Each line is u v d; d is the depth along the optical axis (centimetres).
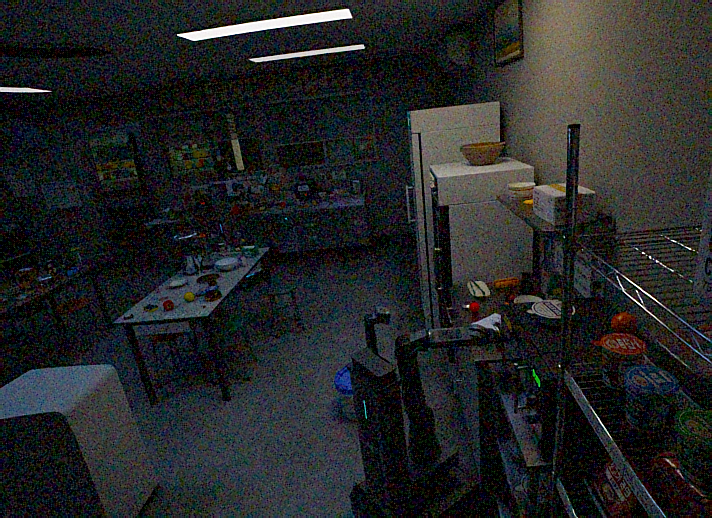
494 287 254.4
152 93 612.0
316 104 612.2
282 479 245.5
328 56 544.1
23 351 439.2
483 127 310.7
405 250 623.3
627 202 154.7
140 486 228.6
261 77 599.5
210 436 286.7
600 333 141.0
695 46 113.0
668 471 105.1
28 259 648.9
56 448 191.0
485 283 261.3
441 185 248.4
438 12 354.1
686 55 115.9
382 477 177.3
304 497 231.8
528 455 132.3
